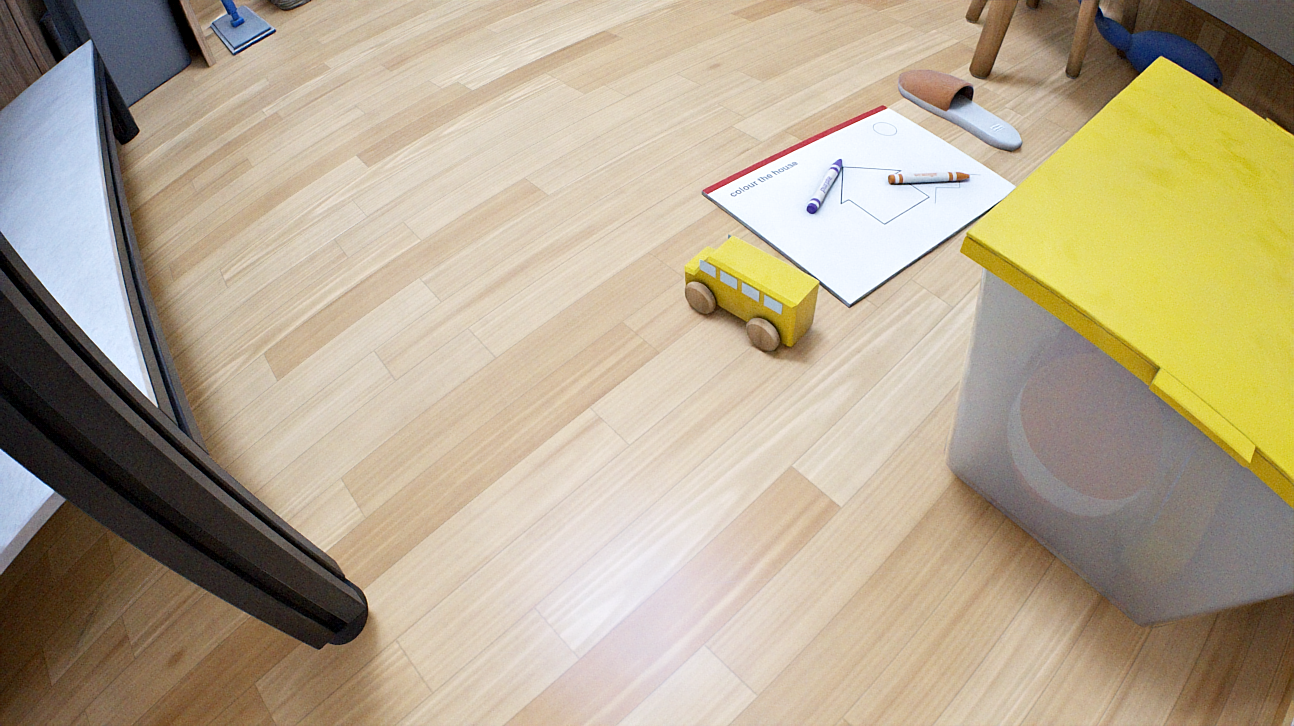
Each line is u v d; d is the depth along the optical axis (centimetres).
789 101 77.4
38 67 68.3
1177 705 37.9
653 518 47.2
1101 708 38.5
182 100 93.2
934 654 41.4
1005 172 70.3
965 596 43.6
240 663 39.7
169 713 36.7
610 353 55.3
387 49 92.4
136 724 35.7
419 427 51.4
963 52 87.9
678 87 79.4
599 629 42.7
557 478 48.9
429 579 44.3
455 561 45.1
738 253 53.0
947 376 54.0
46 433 17.1
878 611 43.2
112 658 38.4
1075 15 102.7
